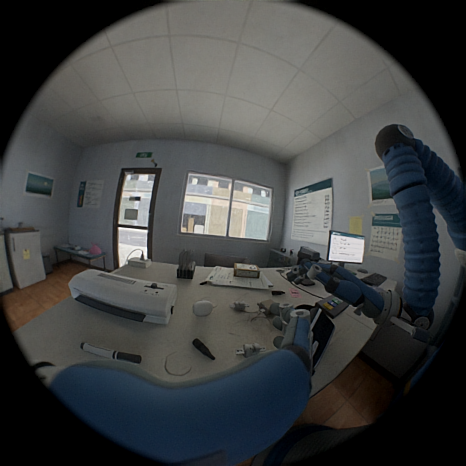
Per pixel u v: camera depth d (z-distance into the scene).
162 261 1.757
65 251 0.891
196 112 1.064
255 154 1.958
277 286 0.505
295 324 0.088
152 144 1.518
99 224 1.408
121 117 0.836
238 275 0.570
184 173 1.719
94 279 0.194
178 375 0.105
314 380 0.086
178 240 1.795
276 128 1.229
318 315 0.174
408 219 0.074
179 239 1.797
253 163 1.964
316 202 1.393
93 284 0.179
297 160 1.753
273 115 1.012
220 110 1.040
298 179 1.766
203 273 0.583
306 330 0.080
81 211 1.254
